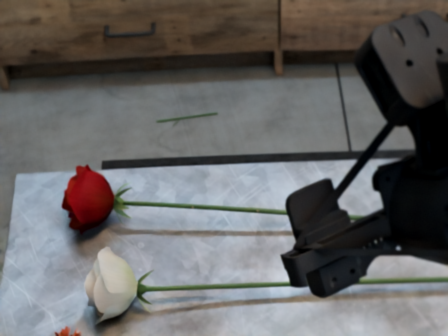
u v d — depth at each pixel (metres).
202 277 0.825
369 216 0.478
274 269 0.821
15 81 2.322
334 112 2.138
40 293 0.834
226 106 2.186
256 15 2.046
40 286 0.839
